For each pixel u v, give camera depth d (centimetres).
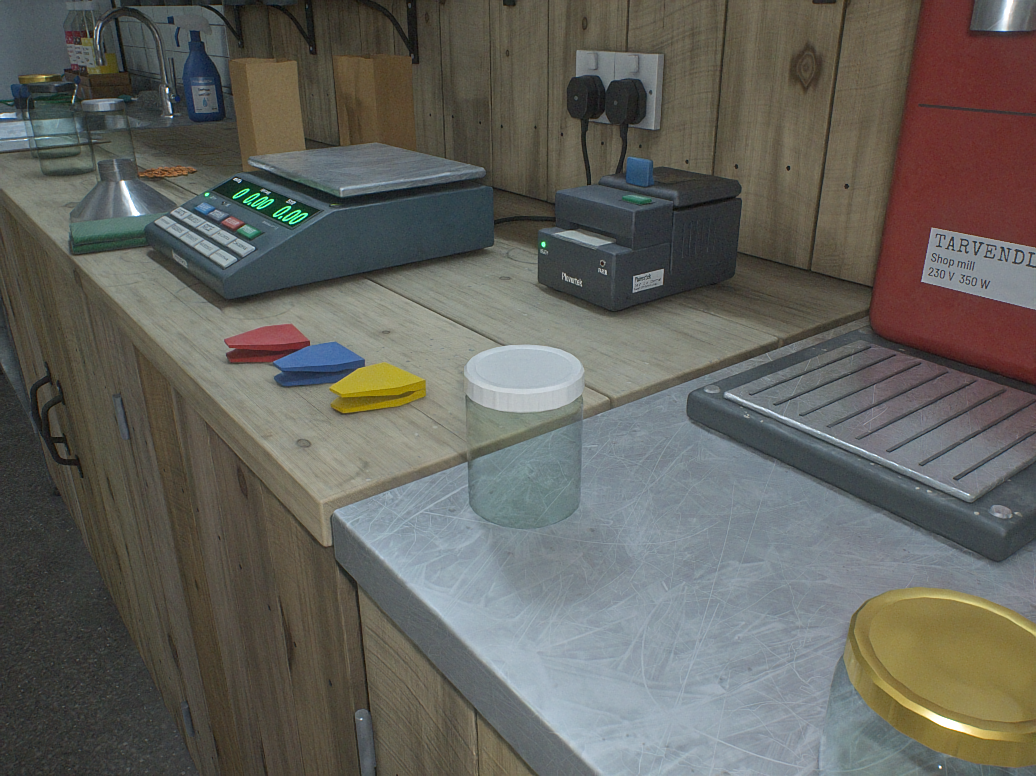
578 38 110.5
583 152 110.9
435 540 46.5
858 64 81.1
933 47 57.2
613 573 43.6
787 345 72.3
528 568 44.1
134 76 282.8
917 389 57.4
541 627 39.9
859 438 50.9
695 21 95.0
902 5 76.4
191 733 122.0
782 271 92.1
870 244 84.7
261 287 83.9
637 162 82.2
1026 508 44.8
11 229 148.6
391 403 61.9
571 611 40.9
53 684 160.4
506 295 85.4
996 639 29.2
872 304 66.2
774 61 88.3
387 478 53.0
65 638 172.1
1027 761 25.6
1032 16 46.2
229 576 78.6
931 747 26.3
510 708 36.8
